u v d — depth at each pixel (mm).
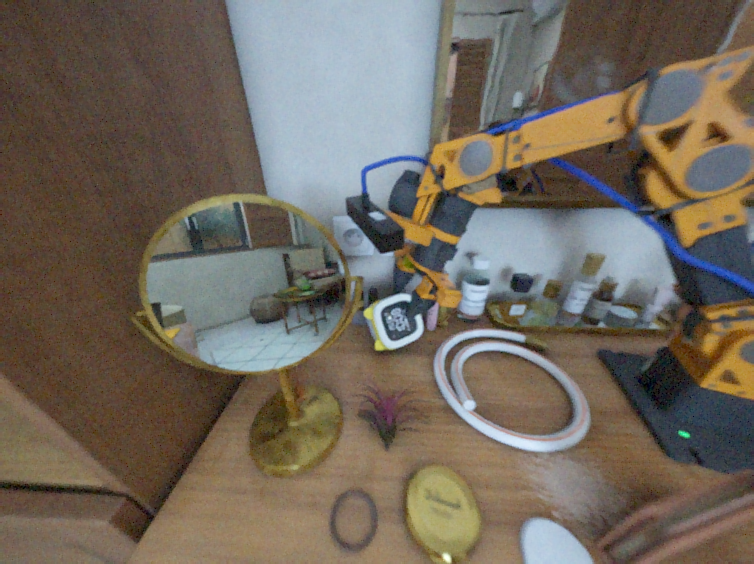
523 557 209
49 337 168
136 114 224
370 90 384
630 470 265
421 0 333
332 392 357
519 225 475
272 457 269
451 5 312
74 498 220
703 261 235
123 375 216
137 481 229
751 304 235
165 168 253
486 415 323
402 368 396
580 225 469
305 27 352
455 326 490
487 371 388
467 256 512
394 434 284
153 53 239
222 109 339
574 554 207
